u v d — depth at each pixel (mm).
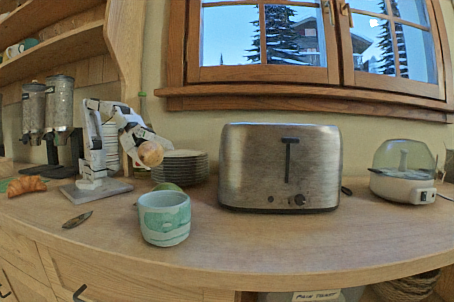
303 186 375
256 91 639
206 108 724
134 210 408
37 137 683
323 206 376
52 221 311
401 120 644
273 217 383
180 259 249
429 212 312
